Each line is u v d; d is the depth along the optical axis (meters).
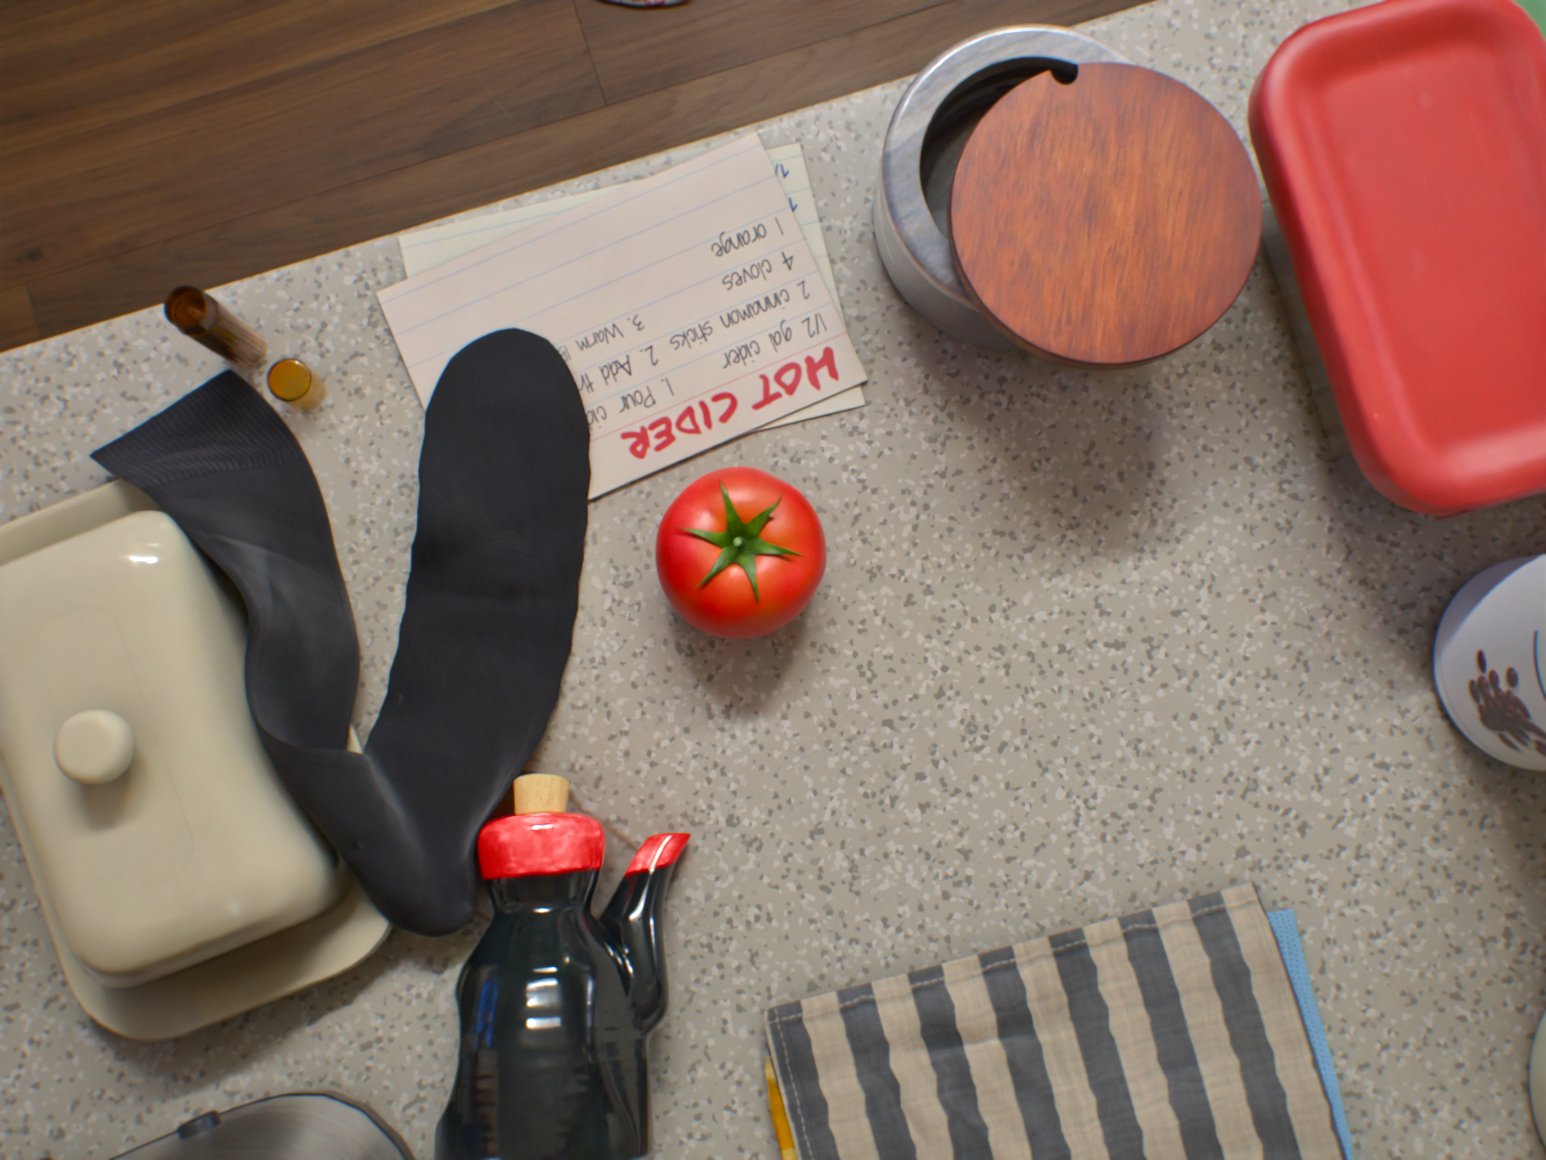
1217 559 0.557
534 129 1.522
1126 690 0.552
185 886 0.485
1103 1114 0.525
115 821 0.487
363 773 0.511
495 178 1.517
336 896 0.526
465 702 0.549
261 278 0.569
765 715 0.551
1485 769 0.549
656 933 0.516
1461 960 0.542
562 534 0.553
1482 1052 0.538
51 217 1.513
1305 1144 0.523
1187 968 0.530
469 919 0.531
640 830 0.547
